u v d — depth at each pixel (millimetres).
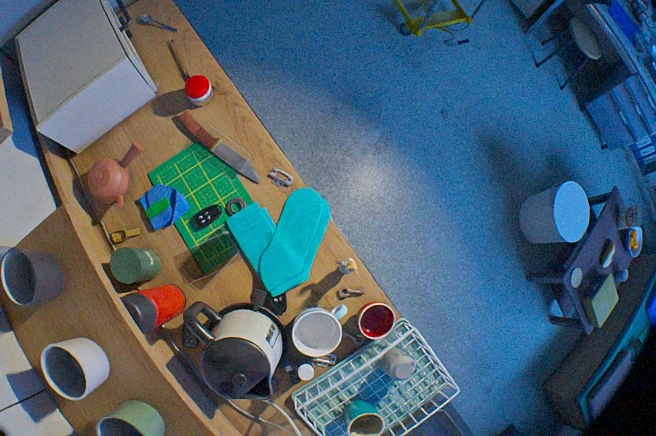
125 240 762
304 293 754
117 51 647
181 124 834
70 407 312
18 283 308
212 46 1831
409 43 1875
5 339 306
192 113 841
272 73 1800
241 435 656
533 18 2003
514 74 1869
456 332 1520
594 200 1518
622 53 1218
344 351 724
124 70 671
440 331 1522
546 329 1510
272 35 1855
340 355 721
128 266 638
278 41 1846
